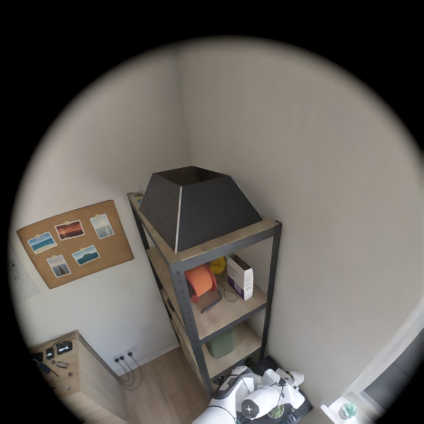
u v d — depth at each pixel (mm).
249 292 966
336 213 548
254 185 824
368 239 490
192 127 1115
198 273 887
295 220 696
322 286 689
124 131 1024
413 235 388
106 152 1027
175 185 639
